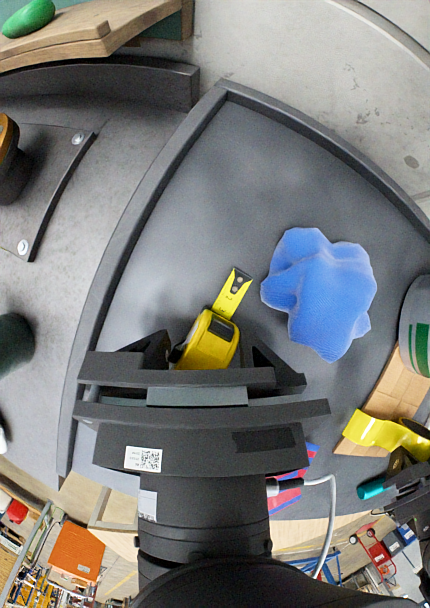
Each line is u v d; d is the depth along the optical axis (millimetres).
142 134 196
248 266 168
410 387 205
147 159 203
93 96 174
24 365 204
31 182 174
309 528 480
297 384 107
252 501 60
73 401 153
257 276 169
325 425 199
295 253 148
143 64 120
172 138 132
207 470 61
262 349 125
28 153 164
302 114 138
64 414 153
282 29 71
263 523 56
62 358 223
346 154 151
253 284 170
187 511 52
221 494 58
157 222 155
